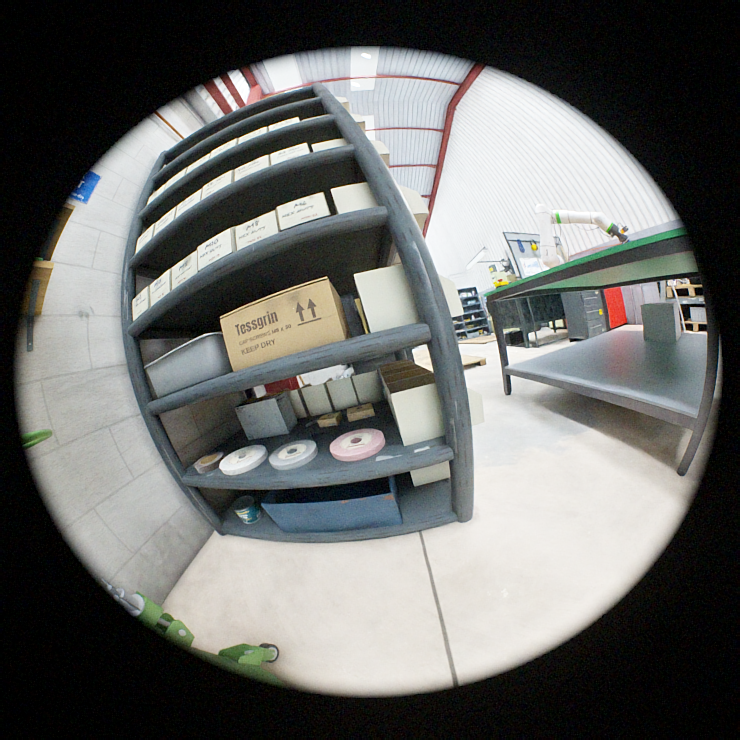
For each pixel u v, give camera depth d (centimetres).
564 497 34.4
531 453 61.6
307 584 30.7
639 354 48.0
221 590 22.5
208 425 75.8
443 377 37.9
